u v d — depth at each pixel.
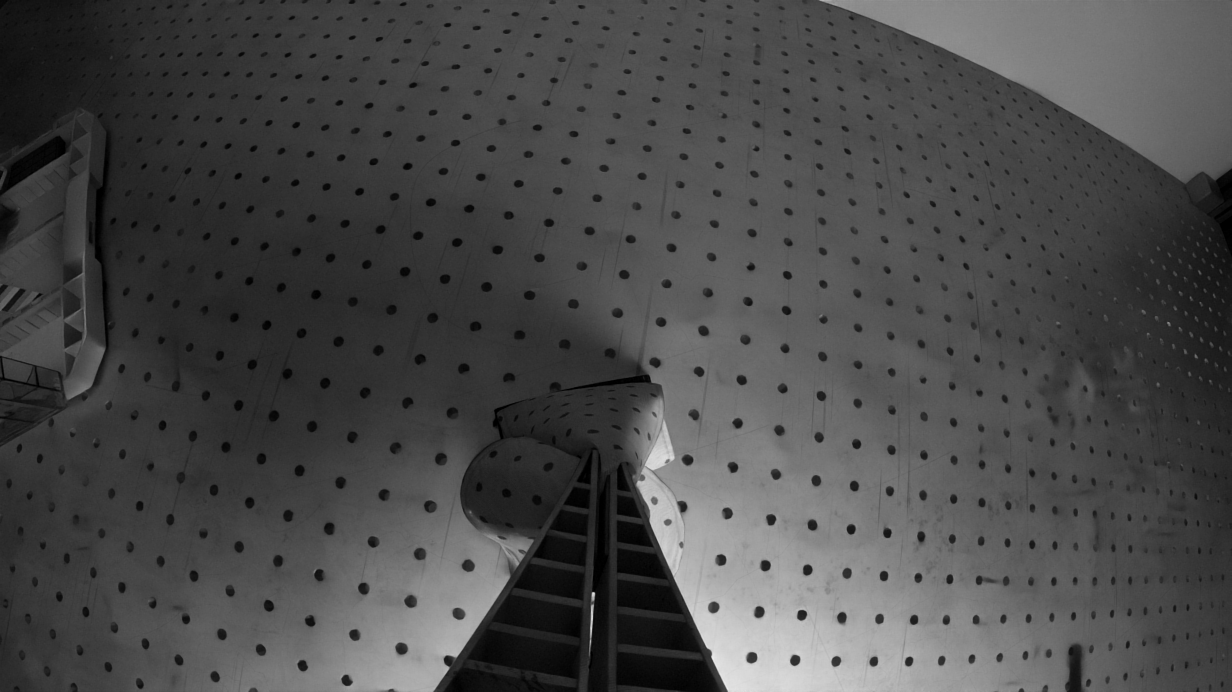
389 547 0.267
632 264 0.340
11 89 0.348
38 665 0.201
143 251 0.306
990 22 0.437
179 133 0.343
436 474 0.283
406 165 0.352
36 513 0.234
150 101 0.352
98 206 0.313
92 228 0.298
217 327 0.295
